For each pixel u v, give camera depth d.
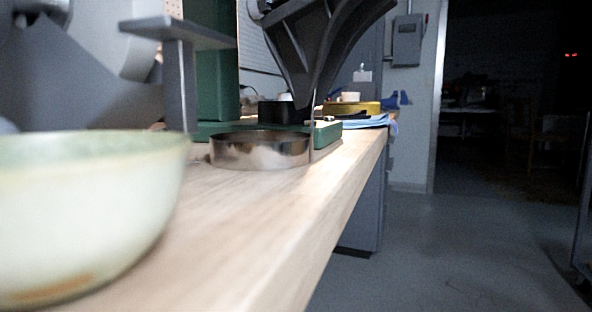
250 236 0.127
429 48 2.754
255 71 1.629
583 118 4.914
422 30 2.611
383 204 1.714
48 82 0.178
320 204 0.167
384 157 1.600
